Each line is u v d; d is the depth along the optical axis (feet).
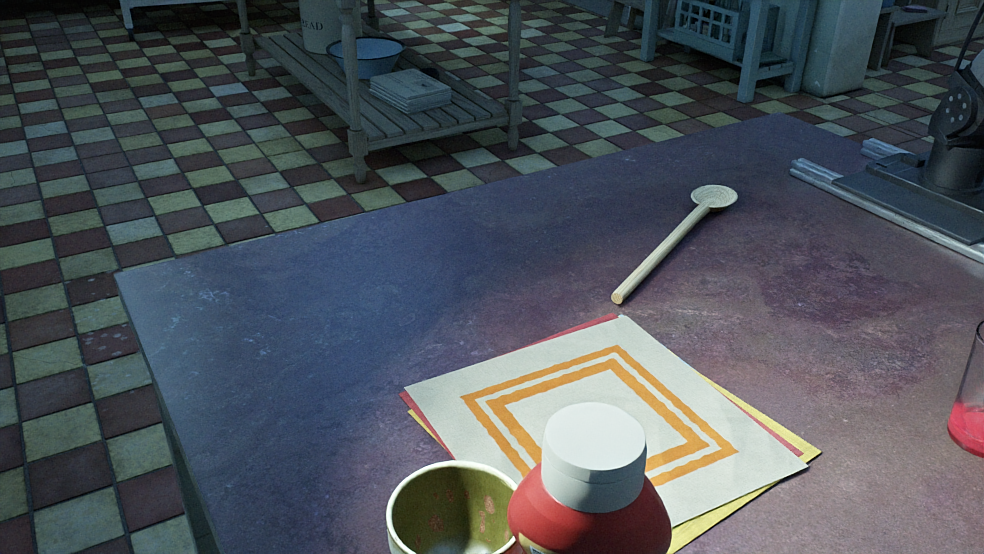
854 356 2.626
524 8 17.236
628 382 2.491
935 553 1.979
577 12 16.960
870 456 2.251
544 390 2.459
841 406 2.423
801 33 12.390
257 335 2.720
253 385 2.502
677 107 12.319
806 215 3.439
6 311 7.757
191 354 2.633
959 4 14.584
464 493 1.911
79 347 7.294
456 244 3.233
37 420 6.480
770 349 2.656
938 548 1.992
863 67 12.722
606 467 1.370
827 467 2.215
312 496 2.125
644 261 3.031
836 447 2.279
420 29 15.889
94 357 7.157
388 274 3.043
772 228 3.343
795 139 4.127
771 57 12.652
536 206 3.510
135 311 2.839
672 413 2.373
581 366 2.557
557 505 1.436
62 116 11.988
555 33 15.692
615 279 3.014
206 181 10.140
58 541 5.483
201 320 2.793
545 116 12.013
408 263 3.110
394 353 2.637
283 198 9.751
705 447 2.256
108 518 5.644
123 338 7.390
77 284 8.146
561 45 15.001
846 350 2.653
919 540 2.011
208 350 2.651
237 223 9.223
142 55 14.424
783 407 2.419
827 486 2.157
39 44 14.930
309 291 2.945
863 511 2.087
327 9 12.284
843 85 12.688
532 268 3.080
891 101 12.494
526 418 2.354
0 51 14.554
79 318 7.654
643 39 14.065
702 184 3.692
